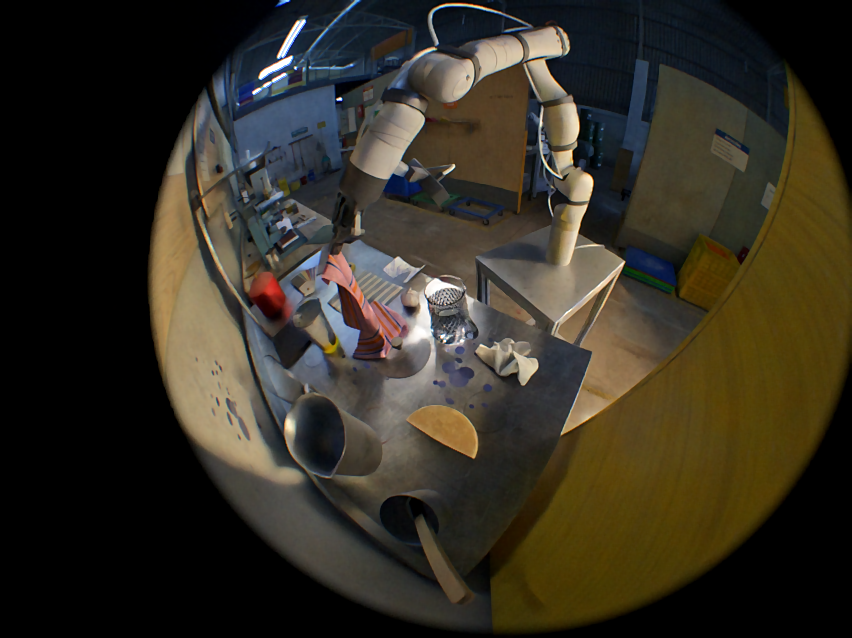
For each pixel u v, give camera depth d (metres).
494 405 0.395
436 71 0.186
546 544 0.146
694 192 1.592
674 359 0.195
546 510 0.249
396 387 0.399
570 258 0.816
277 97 2.305
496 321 0.552
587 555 0.077
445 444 0.306
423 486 0.257
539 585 0.061
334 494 0.169
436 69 0.184
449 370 0.444
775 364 0.050
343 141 3.654
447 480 0.273
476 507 0.239
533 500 0.351
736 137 0.967
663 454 0.118
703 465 0.067
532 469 0.300
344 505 0.159
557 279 0.723
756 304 0.088
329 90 3.867
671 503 0.065
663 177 1.710
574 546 0.105
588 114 5.412
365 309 0.398
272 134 2.974
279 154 3.589
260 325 0.315
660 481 0.096
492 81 1.894
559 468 0.364
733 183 1.253
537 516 0.257
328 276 0.305
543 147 3.011
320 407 0.249
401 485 0.249
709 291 1.638
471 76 0.214
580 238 0.933
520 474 0.292
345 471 0.181
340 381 0.380
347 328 0.488
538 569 0.096
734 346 0.101
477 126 2.355
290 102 2.889
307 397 0.223
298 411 0.208
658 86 1.173
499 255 0.800
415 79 0.198
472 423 0.364
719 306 0.144
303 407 0.219
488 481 0.280
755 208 1.186
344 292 0.371
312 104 3.665
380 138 0.225
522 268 0.754
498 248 0.833
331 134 4.987
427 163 3.060
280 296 0.491
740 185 1.205
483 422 0.367
